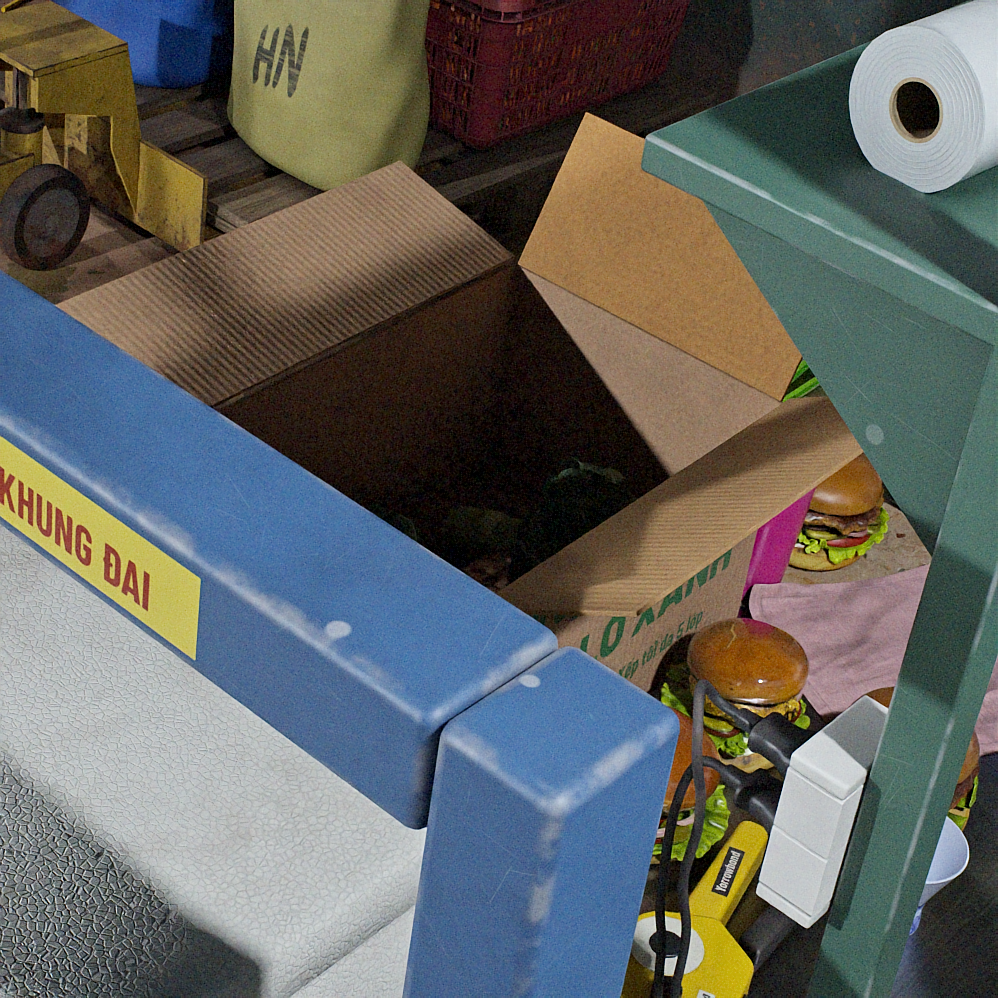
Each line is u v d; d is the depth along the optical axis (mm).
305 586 851
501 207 4086
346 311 1712
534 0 3882
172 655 1217
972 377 1032
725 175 1069
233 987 1029
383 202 1831
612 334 1796
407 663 821
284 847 1106
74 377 950
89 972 1021
